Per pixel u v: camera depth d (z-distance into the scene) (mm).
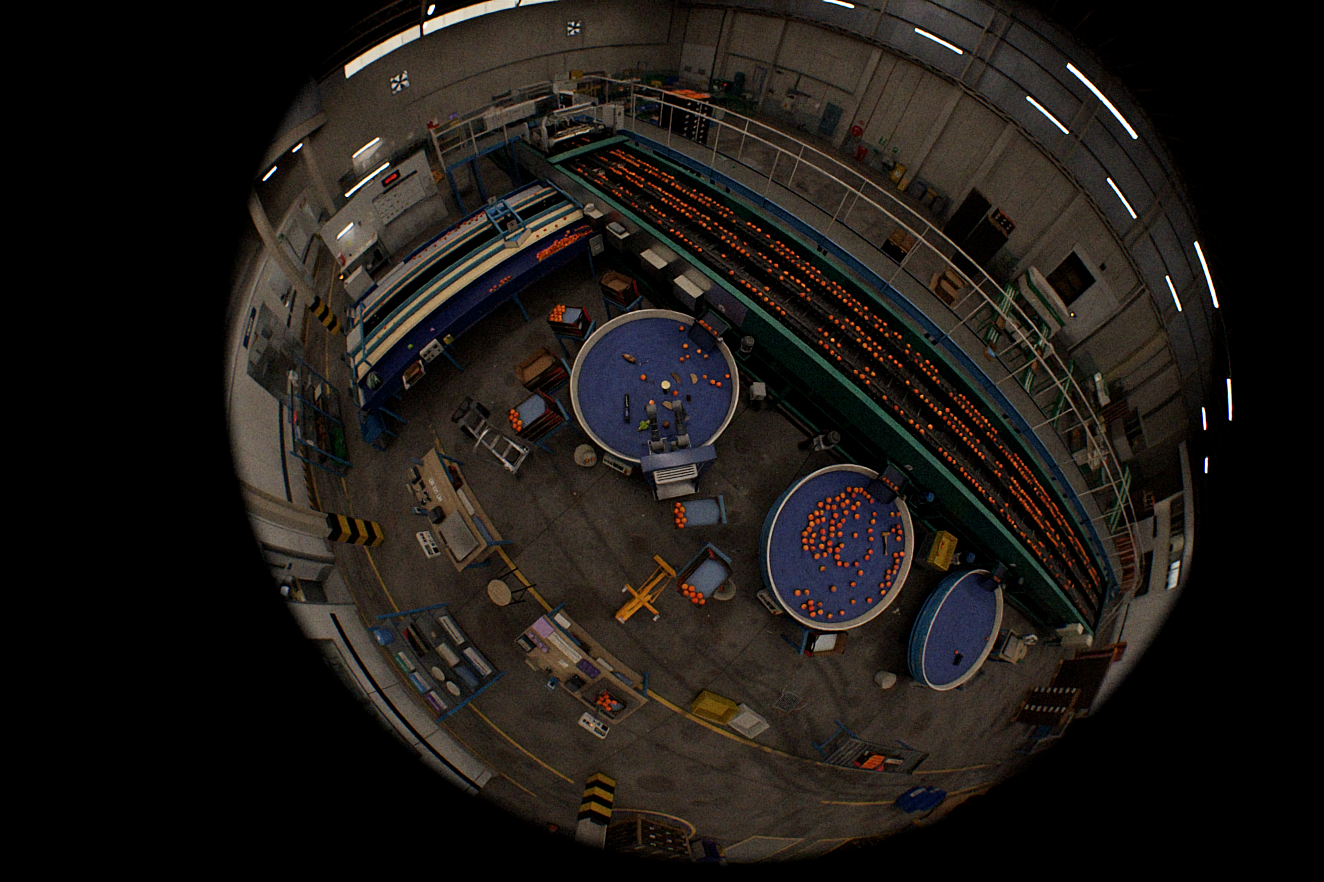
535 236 4138
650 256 3961
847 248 4326
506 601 2043
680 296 3958
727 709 2186
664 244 3744
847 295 4042
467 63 5593
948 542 3219
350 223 2738
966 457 3342
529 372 3124
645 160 5192
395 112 4298
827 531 3103
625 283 4264
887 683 2394
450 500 2322
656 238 3775
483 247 3763
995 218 7870
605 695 1580
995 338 5740
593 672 1803
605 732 1146
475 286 3570
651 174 4804
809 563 2875
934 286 7452
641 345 3864
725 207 4792
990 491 2921
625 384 3550
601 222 4348
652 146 5307
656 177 4748
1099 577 2119
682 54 13187
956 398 3533
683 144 5269
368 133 3668
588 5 7222
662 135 5408
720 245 4263
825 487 3383
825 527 3125
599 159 4863
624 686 1795
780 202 4618
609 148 5163
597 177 4490
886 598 2684
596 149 4872
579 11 7265
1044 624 2431
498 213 4151
